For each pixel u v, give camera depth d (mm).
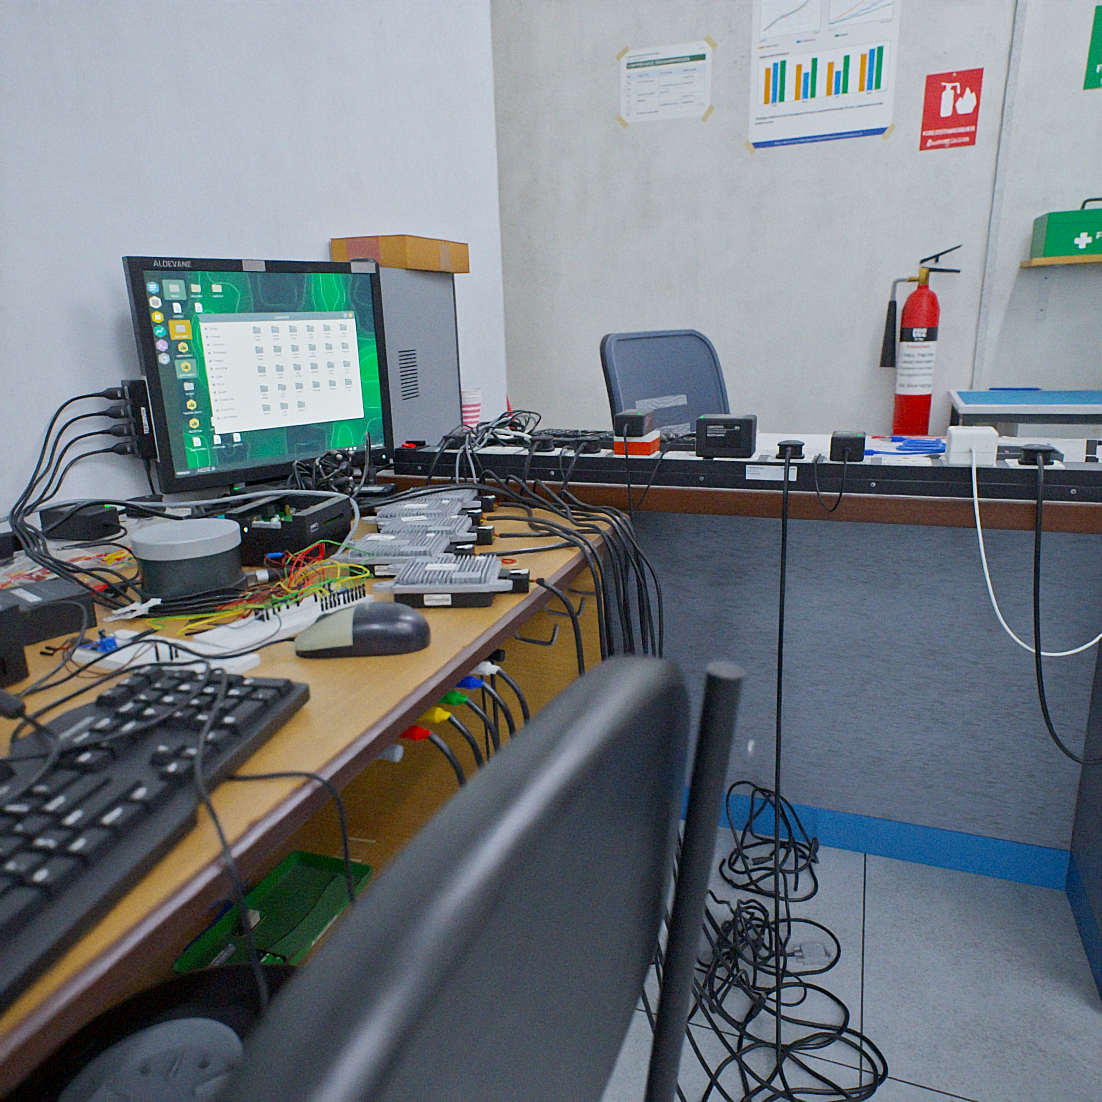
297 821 531
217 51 1314
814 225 2771
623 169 2927
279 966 808
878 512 1196
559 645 1277
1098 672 1436
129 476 1205
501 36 2955
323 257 1584
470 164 2109
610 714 404
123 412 1147
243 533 1006
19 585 849
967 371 2729
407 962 260
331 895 1336
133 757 543
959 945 1441
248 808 516
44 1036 375
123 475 1195
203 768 531
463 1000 279
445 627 801
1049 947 1435
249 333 1232
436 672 704
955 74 2543
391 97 1764
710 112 2790
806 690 1636
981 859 1603
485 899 289
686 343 2277
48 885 418
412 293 1590
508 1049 331
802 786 1690
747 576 1618
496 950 299
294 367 1287
